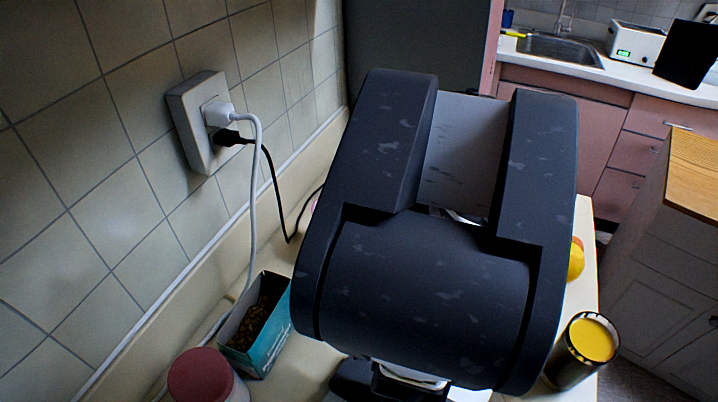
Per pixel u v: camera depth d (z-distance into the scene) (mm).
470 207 165
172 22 365
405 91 145
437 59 729
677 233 896
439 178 169
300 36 616
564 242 108
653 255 985
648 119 1341
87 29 275
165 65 376
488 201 162
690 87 1231
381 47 763
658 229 938
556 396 417
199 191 484
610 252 1475
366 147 137
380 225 128
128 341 400
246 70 511
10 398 275
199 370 377
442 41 700
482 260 114
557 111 128
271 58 558
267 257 638
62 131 280
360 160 135
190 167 457
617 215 1692
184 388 358
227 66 472
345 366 456
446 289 110
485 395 421
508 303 105
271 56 557
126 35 317
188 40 396
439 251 118
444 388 336
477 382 113
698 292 919
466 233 125
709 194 886
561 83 1459
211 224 524
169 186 430
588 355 363
